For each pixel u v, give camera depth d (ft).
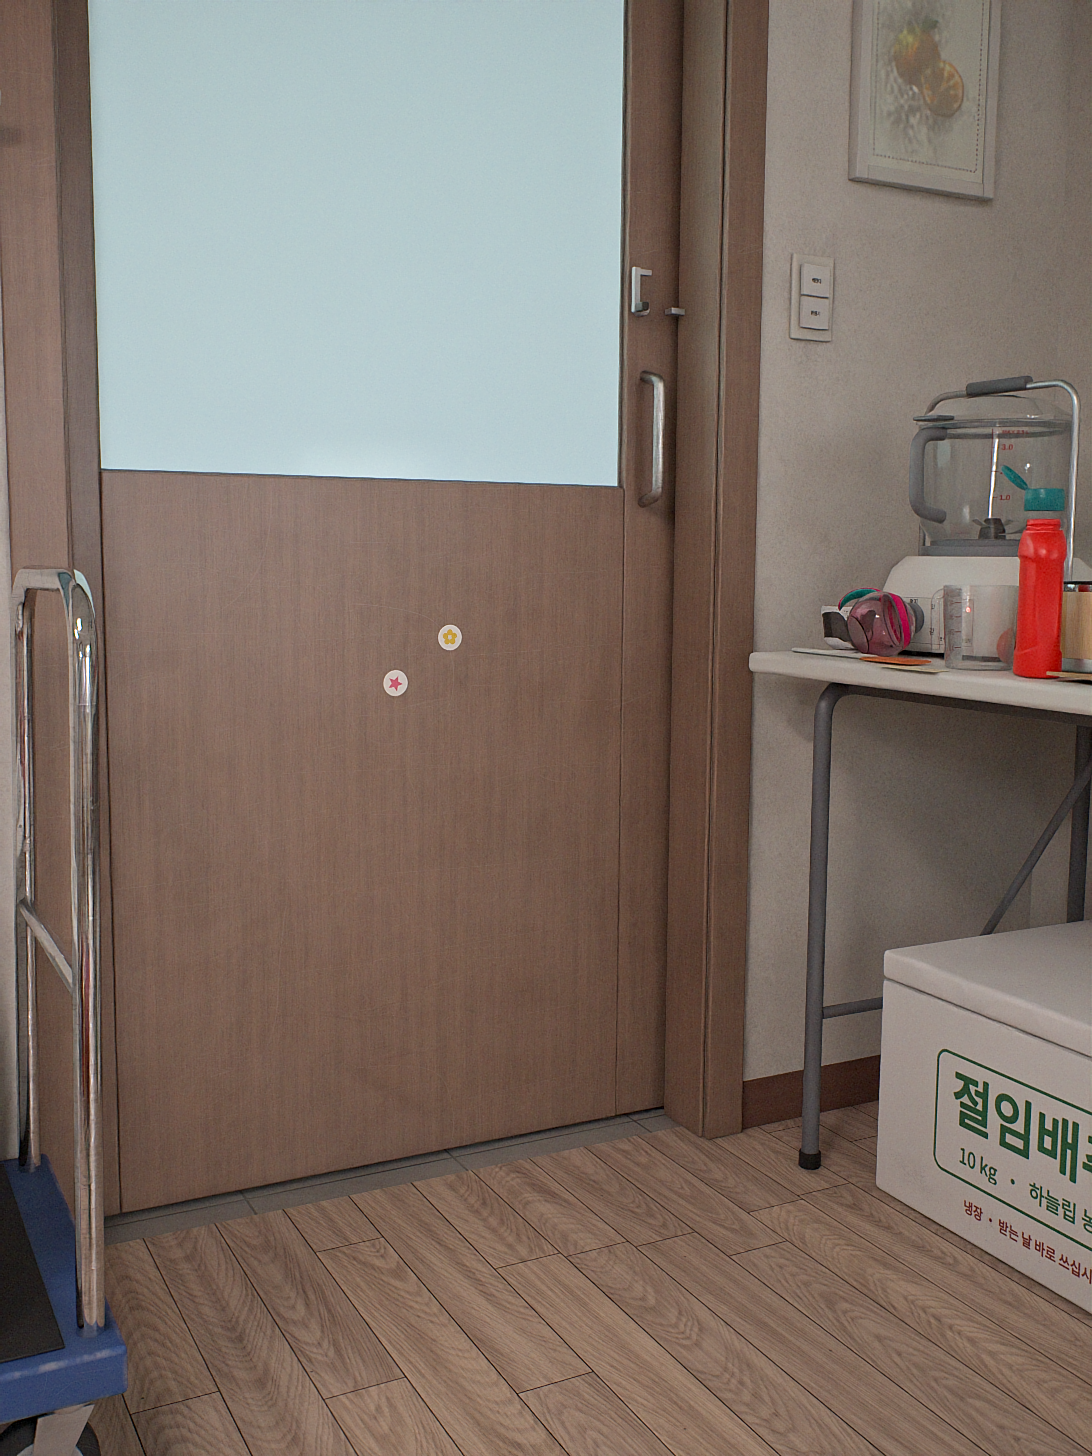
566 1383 4.883
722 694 6.682
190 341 5.844
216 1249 5.802
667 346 6.814
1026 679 5.221
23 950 5.149
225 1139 6.223
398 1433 4.598
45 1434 4.087
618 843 6.987
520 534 6.564
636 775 6.992
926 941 7.490
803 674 6.247
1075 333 7.357
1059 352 7.455
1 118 5.017
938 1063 6.007
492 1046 6.784
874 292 6.886
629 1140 6.916
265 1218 6.076
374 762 6.355
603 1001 7.044
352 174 6.079
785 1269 5.676
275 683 6.108
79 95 5.503
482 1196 6.300
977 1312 5.364
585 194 6.589
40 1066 5.428
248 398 5.978
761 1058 7.069
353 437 6.205
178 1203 6.209
